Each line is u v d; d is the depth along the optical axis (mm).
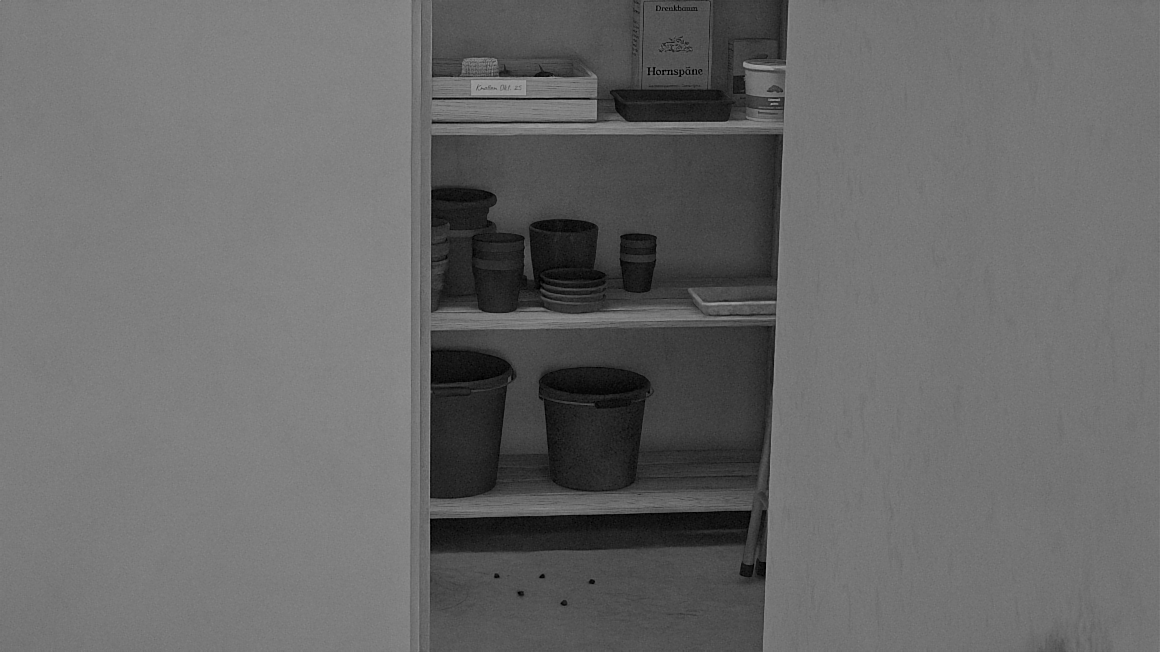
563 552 4893
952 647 1375
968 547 1341
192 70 2925
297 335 3041
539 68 4979
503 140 5067
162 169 2943
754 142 5144
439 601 4597
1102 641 1129
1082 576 1155
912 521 1456
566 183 5108
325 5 2951
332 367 3064
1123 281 1095
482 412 4872
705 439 5292
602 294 4851
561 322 4767
